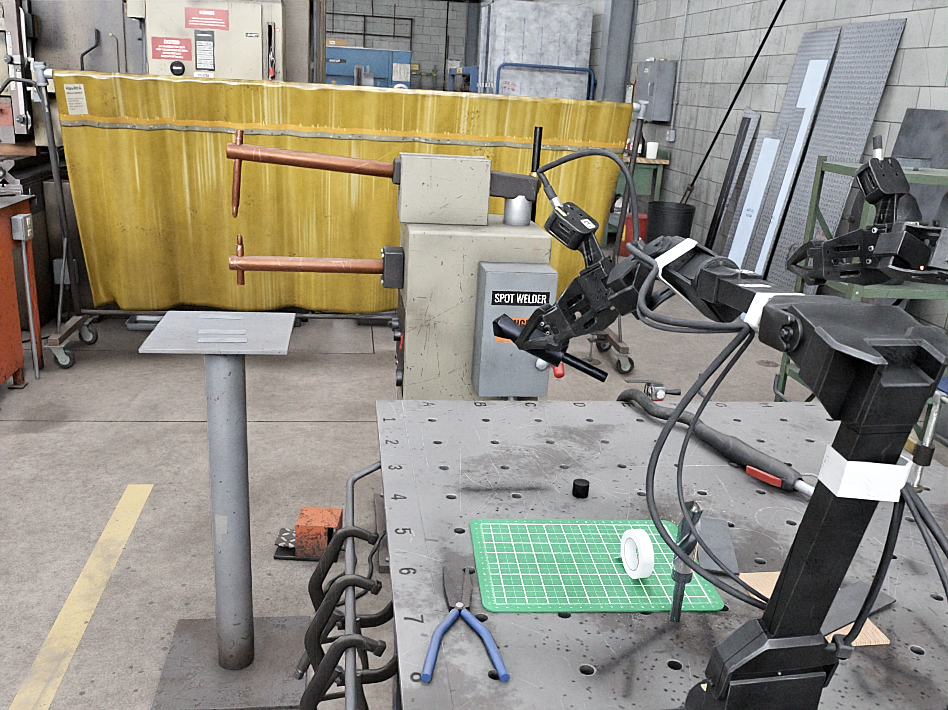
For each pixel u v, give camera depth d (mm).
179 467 3166
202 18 4192
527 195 2461
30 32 4346
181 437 3426
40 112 4354
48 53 4469
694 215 7504
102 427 3470
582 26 10385
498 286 2240
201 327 1854
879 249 909
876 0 4894
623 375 4544
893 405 536
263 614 2333
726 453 1425
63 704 1945
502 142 4242
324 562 1247
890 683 891
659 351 5020
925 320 4465
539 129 2678
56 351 4068
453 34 20408
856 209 2828
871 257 945
